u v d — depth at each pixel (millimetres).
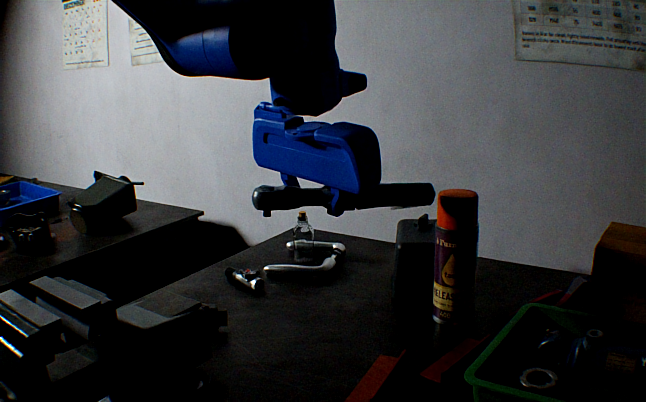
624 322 682
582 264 1037
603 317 706
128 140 1738
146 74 1616
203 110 1515
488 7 1019
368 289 992
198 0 633
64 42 1836
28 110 2100
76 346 623
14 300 560
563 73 970
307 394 690
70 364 597
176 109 1576
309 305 940
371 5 1161
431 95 1140
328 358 773
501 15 1009
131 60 1638
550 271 1014
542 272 1013
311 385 709
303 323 879
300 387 706
